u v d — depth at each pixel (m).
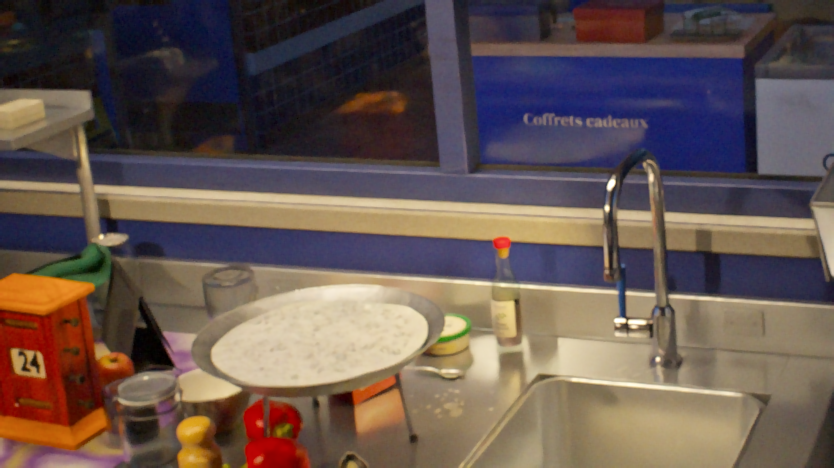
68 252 2.606
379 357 1.880
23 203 2.607
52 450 2.015
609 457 2.153
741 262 2.180
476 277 2.346
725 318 2.185
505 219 2.281
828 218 1.595
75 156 2.461
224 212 2.461
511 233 2.284
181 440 1.855
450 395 2.109
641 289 2.243
